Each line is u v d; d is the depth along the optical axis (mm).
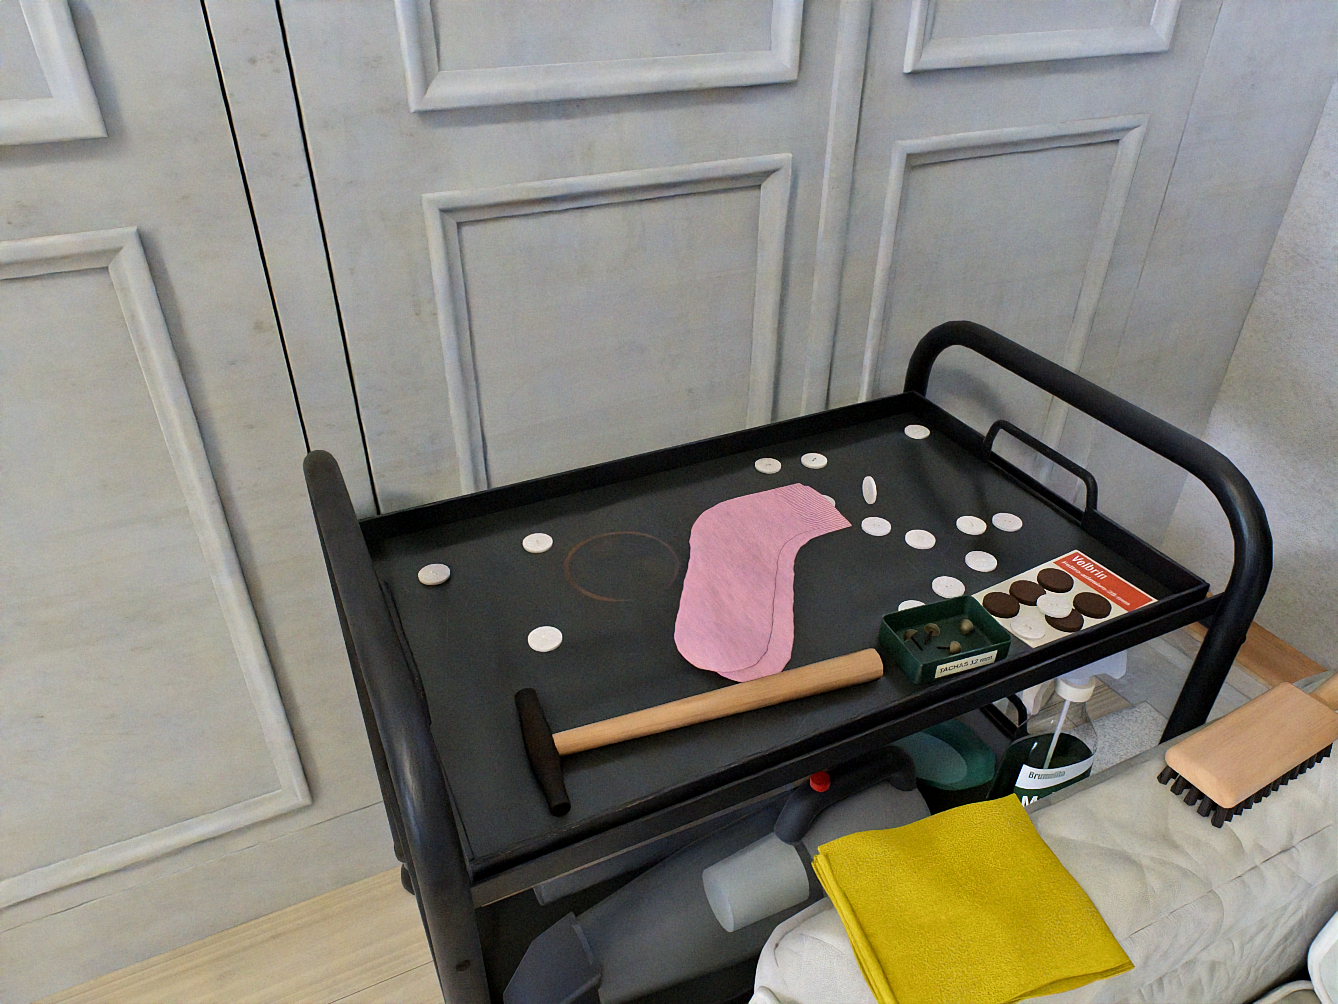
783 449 938
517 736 620
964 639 701
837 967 472
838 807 778
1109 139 1005
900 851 503
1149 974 509
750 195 856
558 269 812
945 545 803
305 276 724
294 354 750
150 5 598
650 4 732
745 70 781
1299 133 1141
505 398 853
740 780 574
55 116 599
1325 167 1154
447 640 698
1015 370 865
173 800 919
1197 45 998
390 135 699
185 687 861
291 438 785
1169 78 1005
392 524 801
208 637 845
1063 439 1248
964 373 1100
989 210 989
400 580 758
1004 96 923
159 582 799
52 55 585
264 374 748
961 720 1003
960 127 919
